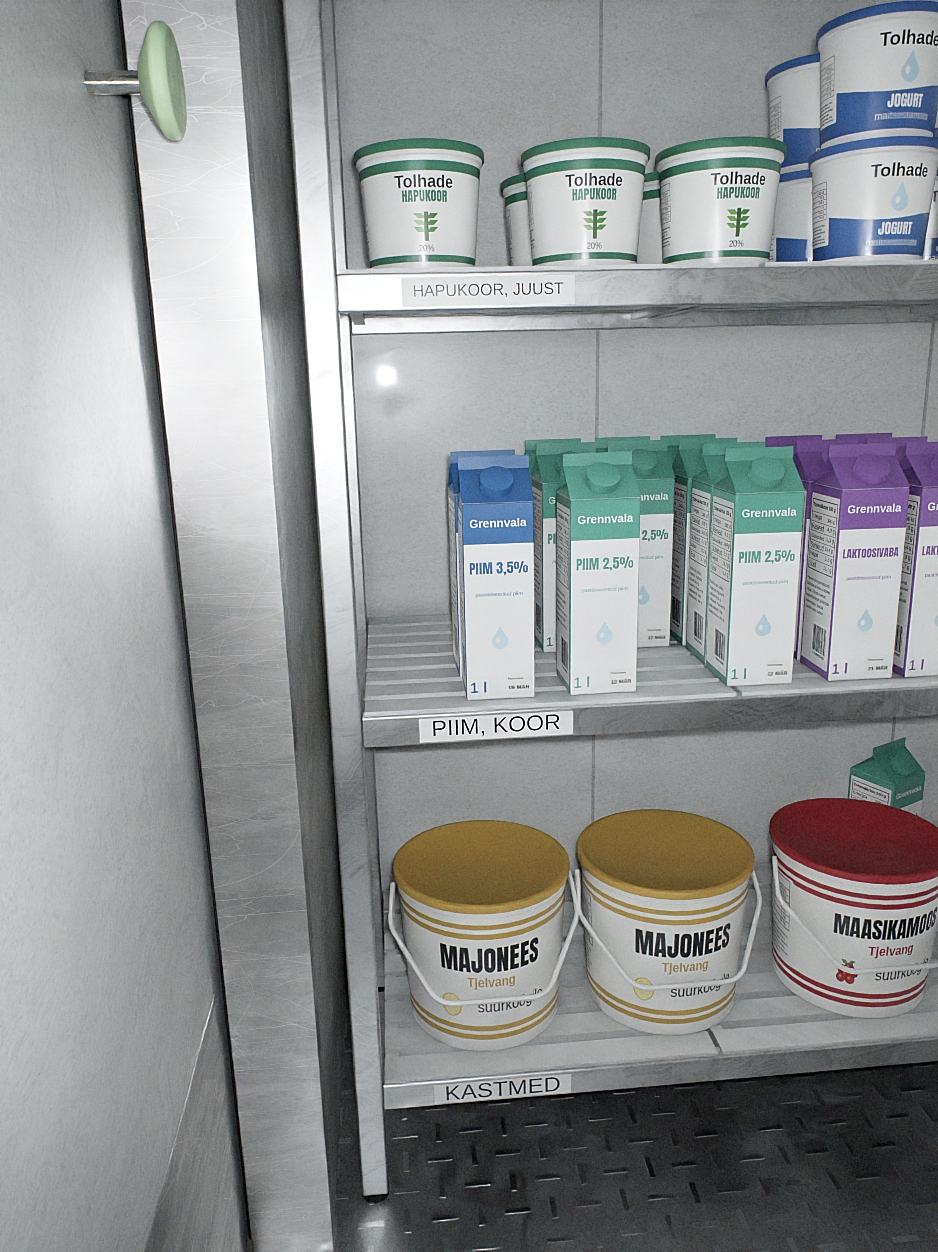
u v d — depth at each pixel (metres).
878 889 1.023
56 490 0.514
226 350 0.739
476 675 0.912
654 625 1.075
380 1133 1.013
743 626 0.923
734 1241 0.978
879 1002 1.068
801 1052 1.035
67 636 0.520
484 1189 1.049
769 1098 1.170
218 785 0.832
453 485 0.947
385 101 1.127
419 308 0.801
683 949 1.020
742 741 1.387
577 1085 1.020
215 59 0.687
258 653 0.804
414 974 1.062
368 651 1.097
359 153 0.815
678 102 1.156
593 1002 1.117
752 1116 1.142
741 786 1.405
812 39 1.152
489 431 1.238
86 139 0.598
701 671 0.991
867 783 1.264
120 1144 0.571
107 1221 0.540
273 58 0.949
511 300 0.805
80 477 0.555
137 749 0.650
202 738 0.819
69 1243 0.480
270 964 0.882
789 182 0.960
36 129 0.509
